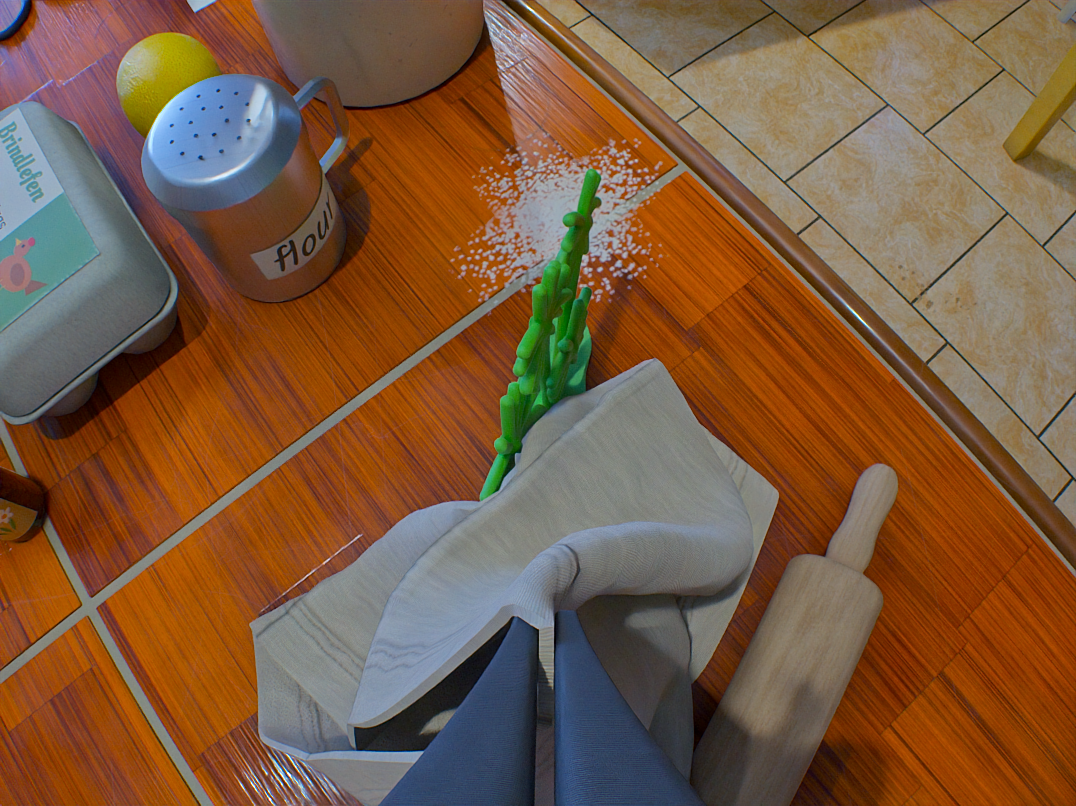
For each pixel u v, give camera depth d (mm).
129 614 327
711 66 1551
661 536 191
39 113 343
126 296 322
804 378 359
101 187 345
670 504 278
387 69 389
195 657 321
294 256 347
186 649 322
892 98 1521
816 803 296
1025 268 1381
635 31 1588
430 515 282
